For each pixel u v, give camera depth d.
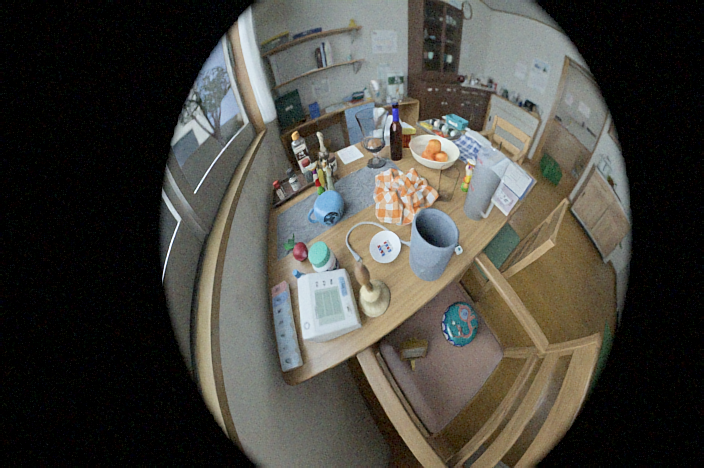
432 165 0.562
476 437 0.227
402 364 0.475
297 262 0.409
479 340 0.496
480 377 0.419
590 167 1.018
